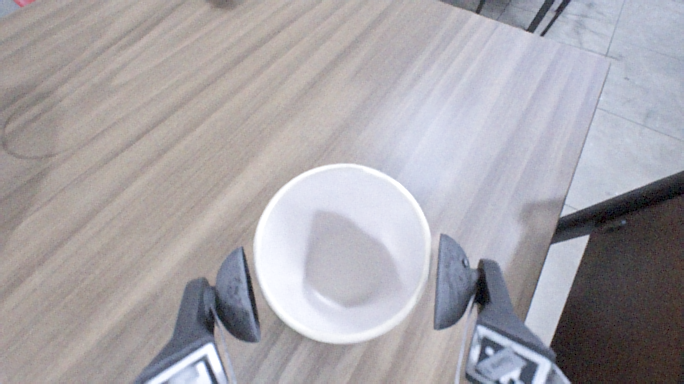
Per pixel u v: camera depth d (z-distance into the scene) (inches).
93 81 11.10
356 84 10.92
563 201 8.51
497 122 9.98
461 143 9.56
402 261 5.67
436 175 8.97
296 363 6.59
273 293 4.27
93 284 7.47
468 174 8.98
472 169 9.07
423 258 4.47
